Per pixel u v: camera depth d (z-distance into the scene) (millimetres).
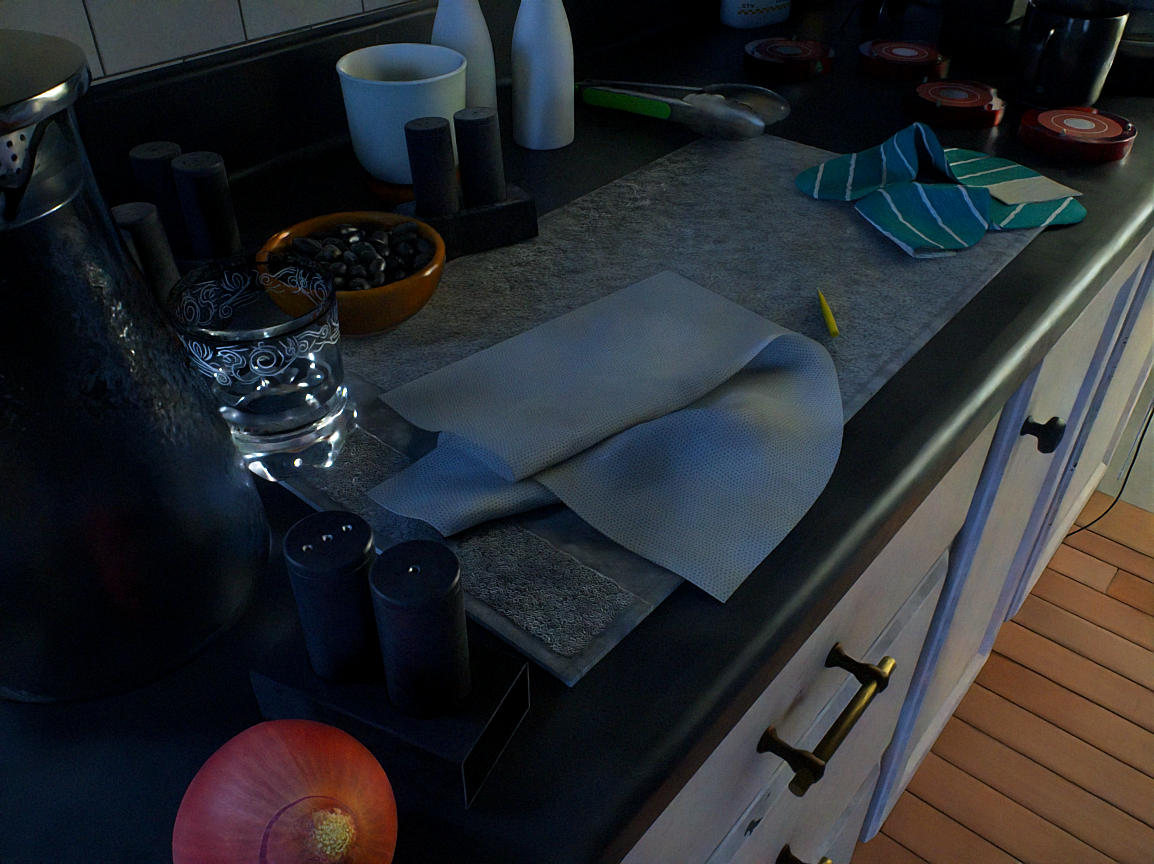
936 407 576
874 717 797
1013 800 1386
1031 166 873
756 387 581
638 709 405
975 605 1094
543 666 421
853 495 513
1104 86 1051
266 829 286
